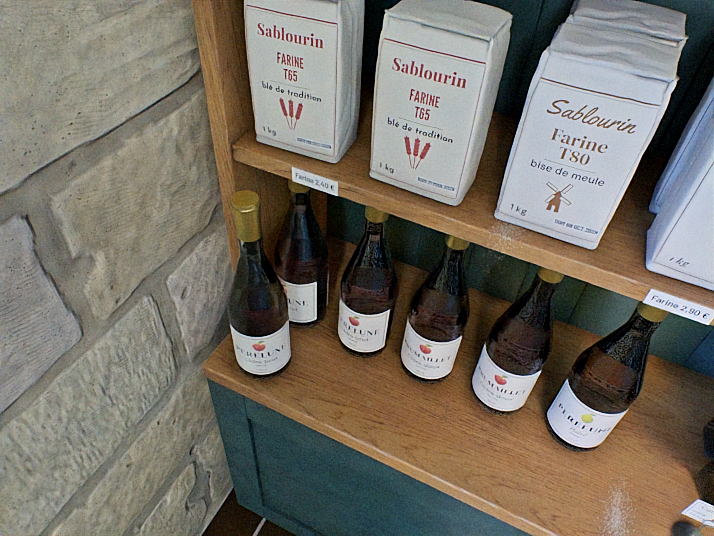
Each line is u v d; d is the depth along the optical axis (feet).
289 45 1.806
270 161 2.101
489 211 1.933
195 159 2.434
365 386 2.692
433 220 1.929
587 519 2.294
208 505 4.085
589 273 1.780
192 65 2.201
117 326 2.359
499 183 2.057
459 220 1.887
